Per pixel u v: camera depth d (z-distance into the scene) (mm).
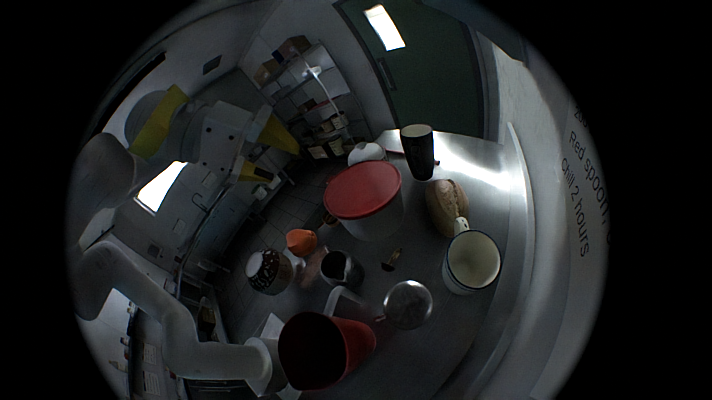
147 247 1396
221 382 701
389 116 1416
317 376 167
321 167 2643
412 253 306
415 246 310
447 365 158
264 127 113
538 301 60
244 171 184
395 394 167
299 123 2423
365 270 339
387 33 1342
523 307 83
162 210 1537
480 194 275
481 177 290
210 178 2065
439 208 253
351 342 151
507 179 239
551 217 65
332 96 1538
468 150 349
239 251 2581
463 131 973
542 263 75
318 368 187
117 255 69
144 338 518
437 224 268
